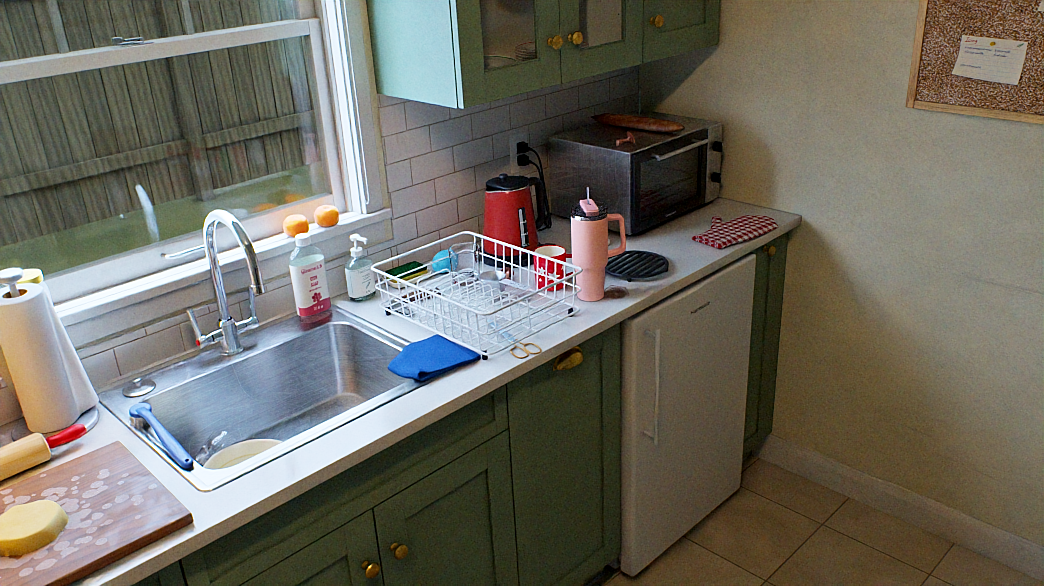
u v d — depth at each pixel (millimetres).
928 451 2610
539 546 2208
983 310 2357
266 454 1619
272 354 2027
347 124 2180
